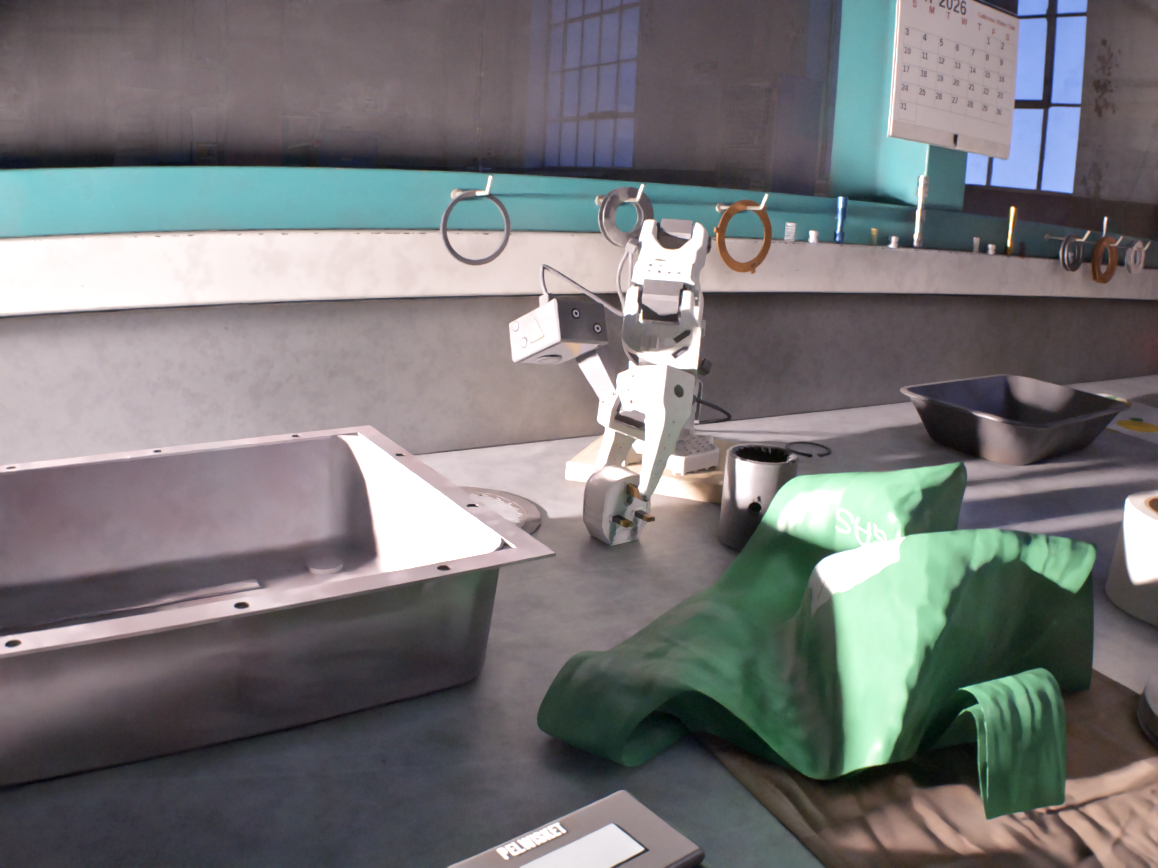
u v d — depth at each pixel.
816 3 4.894
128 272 0.681
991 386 1.150
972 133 1.168
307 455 0.639
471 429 0.905
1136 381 1.568
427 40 9.049
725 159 5.255
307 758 0.407
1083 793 0.389
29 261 0.638
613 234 0.867
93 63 2.195
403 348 0.845
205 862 0.330
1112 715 0.457
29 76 2.359
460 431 0.899
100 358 0.707
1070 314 1.424
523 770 0.411
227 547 0.617
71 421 0.707
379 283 0.793
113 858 0.324
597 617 0.570
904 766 0.418
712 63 5.543
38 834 0.329
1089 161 3.538
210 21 7.915
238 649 0.394
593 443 0.892
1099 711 0.462
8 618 0.496
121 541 0.574
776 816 0.382
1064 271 1.343
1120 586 0.599
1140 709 0.451
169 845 0.337
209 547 0.610
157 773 0.382
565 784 0.402
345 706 0.438
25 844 0.321
